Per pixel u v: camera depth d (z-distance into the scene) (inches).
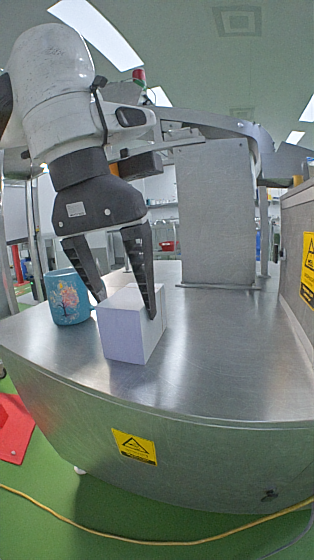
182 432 7.64
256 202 169.41
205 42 35.98
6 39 18.60
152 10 21.50
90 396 9.39
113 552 6.64
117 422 9.25
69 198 7.18
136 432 8.92
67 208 7.46
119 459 11.07
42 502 12.48
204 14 21.64
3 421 25.26
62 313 14.03
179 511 13.13
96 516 12.14
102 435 10.51
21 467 17.56
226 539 7.42
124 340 9.48
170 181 195.99
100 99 5.46
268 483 6.71
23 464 18.26
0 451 18.91
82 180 6.39
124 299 10.34
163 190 201.30
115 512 13.12
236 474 7.33
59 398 11.05
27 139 5.38
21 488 13.68
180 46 39.67
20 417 28.01
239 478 7.36
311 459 5.29
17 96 4.44
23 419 27.69
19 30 17.37
